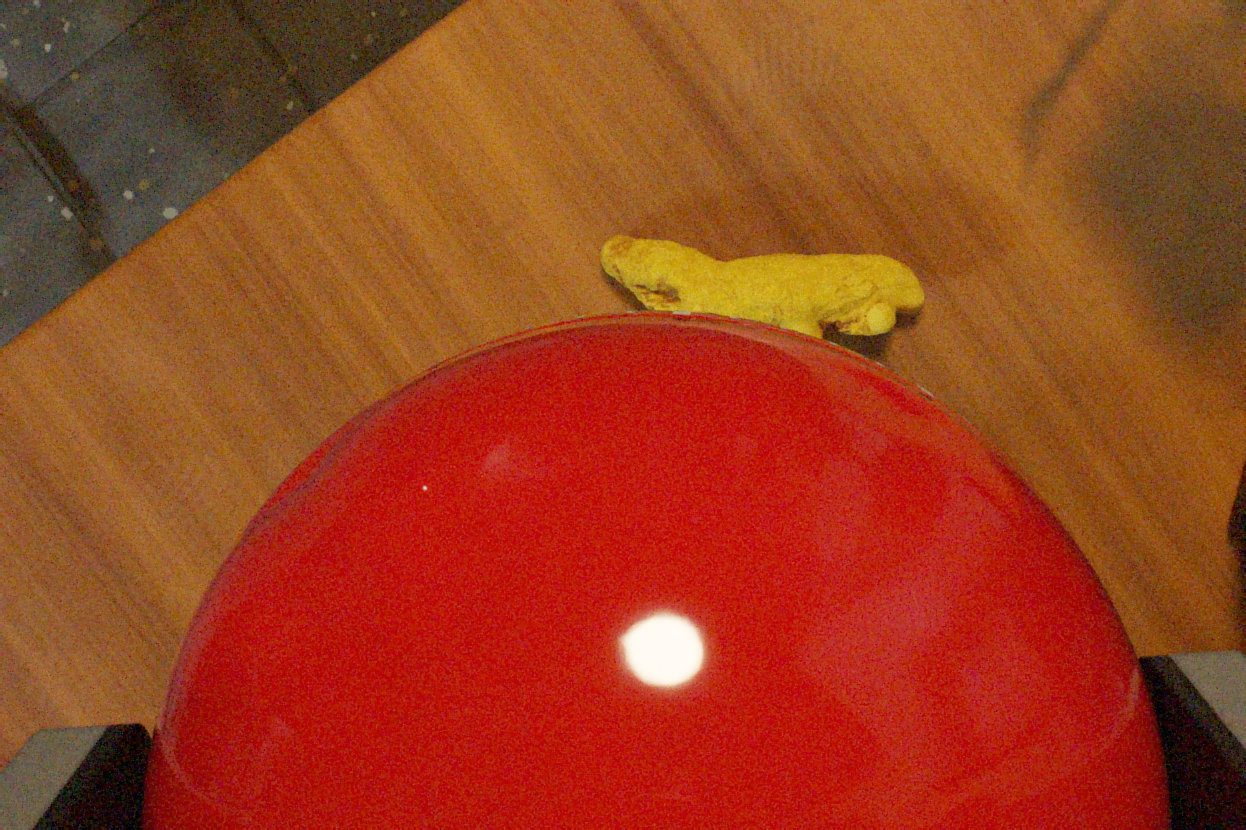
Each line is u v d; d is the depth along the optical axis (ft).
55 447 1.157
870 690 0.300
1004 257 1.114
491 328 1.135
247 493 1.155
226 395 1.148
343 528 0.327
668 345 0.347
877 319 1.074
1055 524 0.353
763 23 1.104
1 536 1.166
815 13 1.102
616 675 0.295
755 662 0.297
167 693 0.349
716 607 0.301
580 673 0.296
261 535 0.350
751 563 0.305
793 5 1.102
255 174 1.131
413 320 1.136
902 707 0.301
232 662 0.327
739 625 0.300
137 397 1.151
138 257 1.142
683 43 1.108
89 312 1.146
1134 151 1.101
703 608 0.300
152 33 4.169
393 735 0.300
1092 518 1.130
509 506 0.314
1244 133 1.096
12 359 1.152
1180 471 1.124
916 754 0.299
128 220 4.223
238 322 1.142
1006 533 0.332
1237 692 0.356
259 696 0.317
